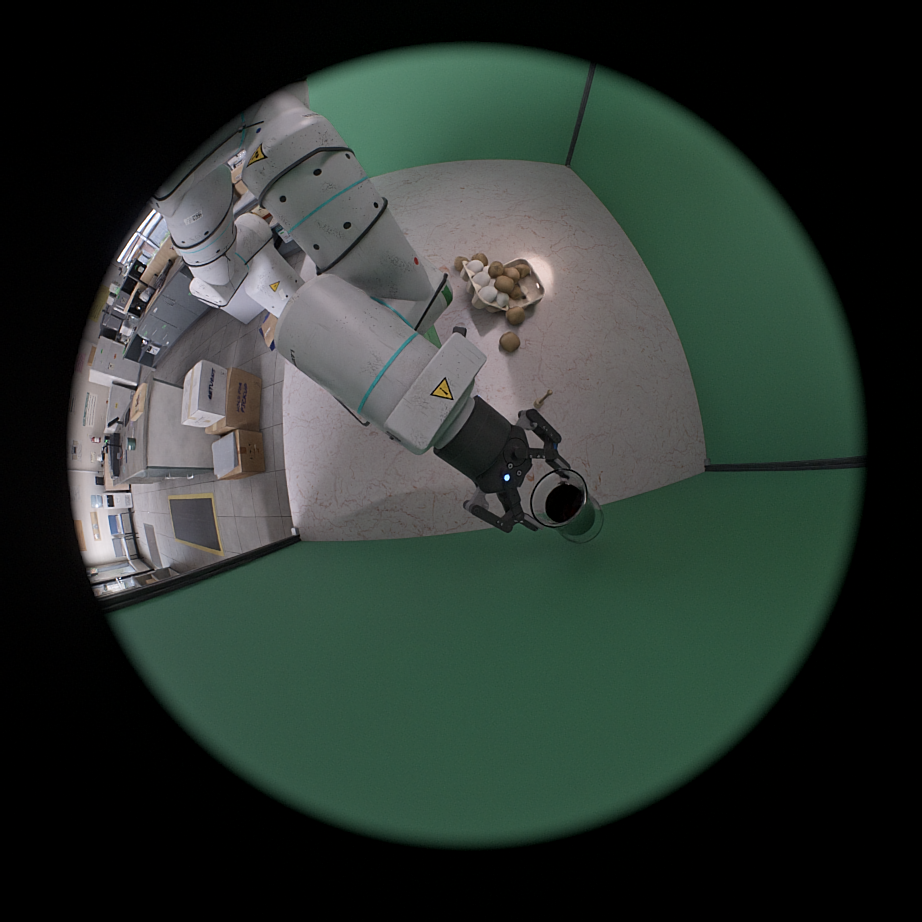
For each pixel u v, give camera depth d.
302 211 0.121
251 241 0.249
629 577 0.216
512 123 0.437
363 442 0.600
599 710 0.072
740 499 0.262
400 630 0.199
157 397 0.715
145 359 1.373
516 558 0.361
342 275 0.206
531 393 0.596
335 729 0.066
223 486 1.478
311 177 0.094
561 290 0.616
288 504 1.449
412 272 0.245
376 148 0.518
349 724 0.074
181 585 0.169
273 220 1.144
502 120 0.422
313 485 0.596
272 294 0.398
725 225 0.198
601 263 0.622
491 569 0.335
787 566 0.067
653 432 0.580
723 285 0.325
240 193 0.749
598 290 0.614
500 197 0.656
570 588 0.235
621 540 0.324
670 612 0.131
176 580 0.162
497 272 0.527
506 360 0.604
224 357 1.571
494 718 0.086
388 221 0.184
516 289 0.571
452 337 0.192
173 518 1.478
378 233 0.182
